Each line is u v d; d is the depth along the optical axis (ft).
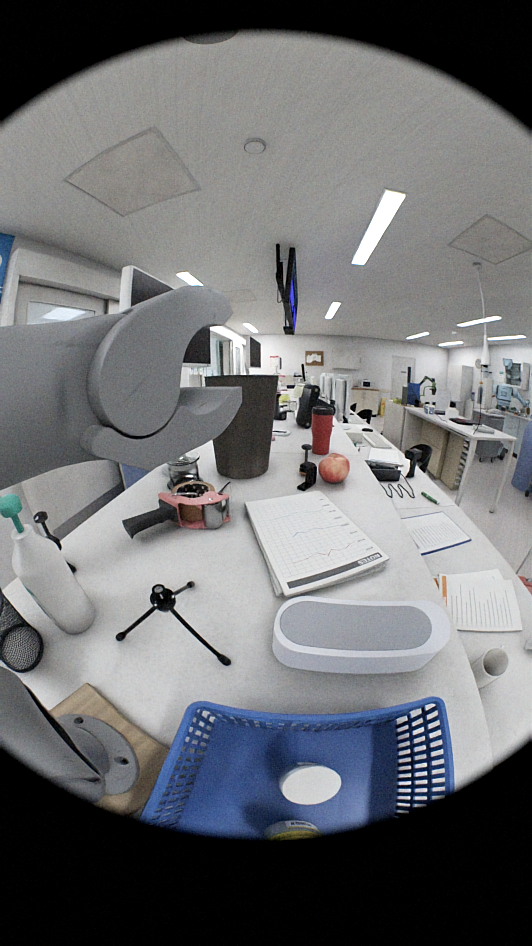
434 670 0.416
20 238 2.080
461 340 15.165
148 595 0.909
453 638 0.521
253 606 0.907
